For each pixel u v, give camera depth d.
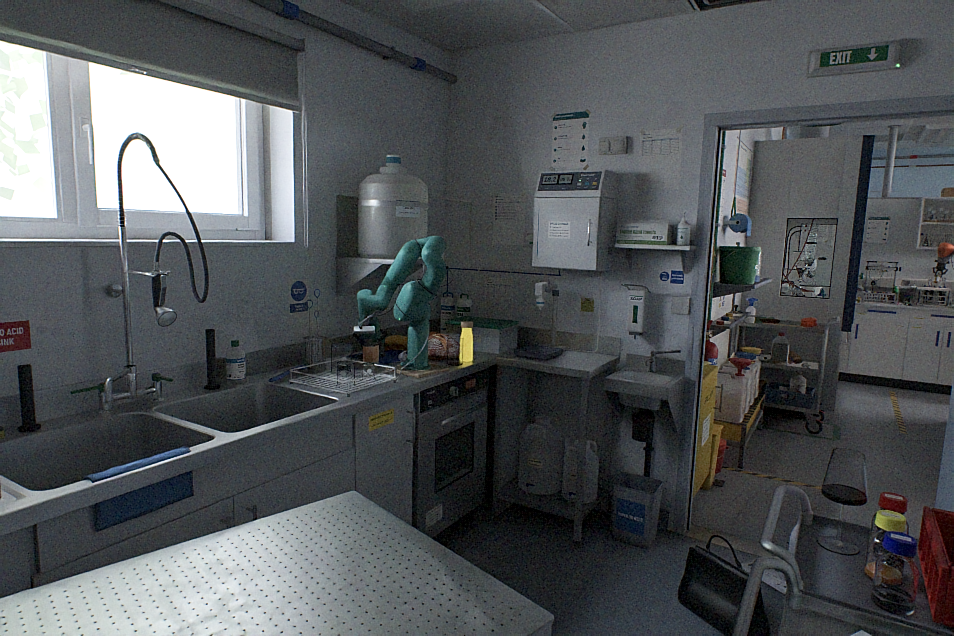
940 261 6.260
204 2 2.250
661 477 3.165
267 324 2.639
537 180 3.362
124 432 2.007
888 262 6.727
